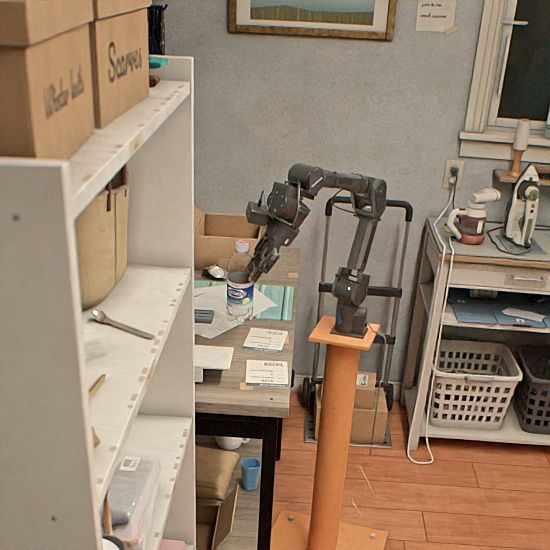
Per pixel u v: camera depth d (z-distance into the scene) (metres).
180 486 2.003
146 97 1.290
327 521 2.707
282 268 2.694
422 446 3.506
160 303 1.507
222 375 2.025
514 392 3.651
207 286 2.515
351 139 3.184
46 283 0.797
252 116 3.152
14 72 0.734
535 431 3.458
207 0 2.917
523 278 2.975
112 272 1.496
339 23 2.932
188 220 1.617
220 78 3.075
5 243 0.775
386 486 3.237
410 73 3.030
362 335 2.326
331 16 2.919
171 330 1.760
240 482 2.865
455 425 3.458
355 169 3.252
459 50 2.972
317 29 2.940
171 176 1.568
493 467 3.396
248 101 3.120
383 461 3.390
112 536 1.362
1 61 0.728
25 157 0.780
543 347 3.561
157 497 1.617
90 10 0.949
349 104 3.108
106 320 1.427
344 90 3.079
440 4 2.883
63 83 0.865
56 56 0.829
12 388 0.869
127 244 1.652
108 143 0.995
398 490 3.218
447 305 3.257
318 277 3.528
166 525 2.076
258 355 2.130
